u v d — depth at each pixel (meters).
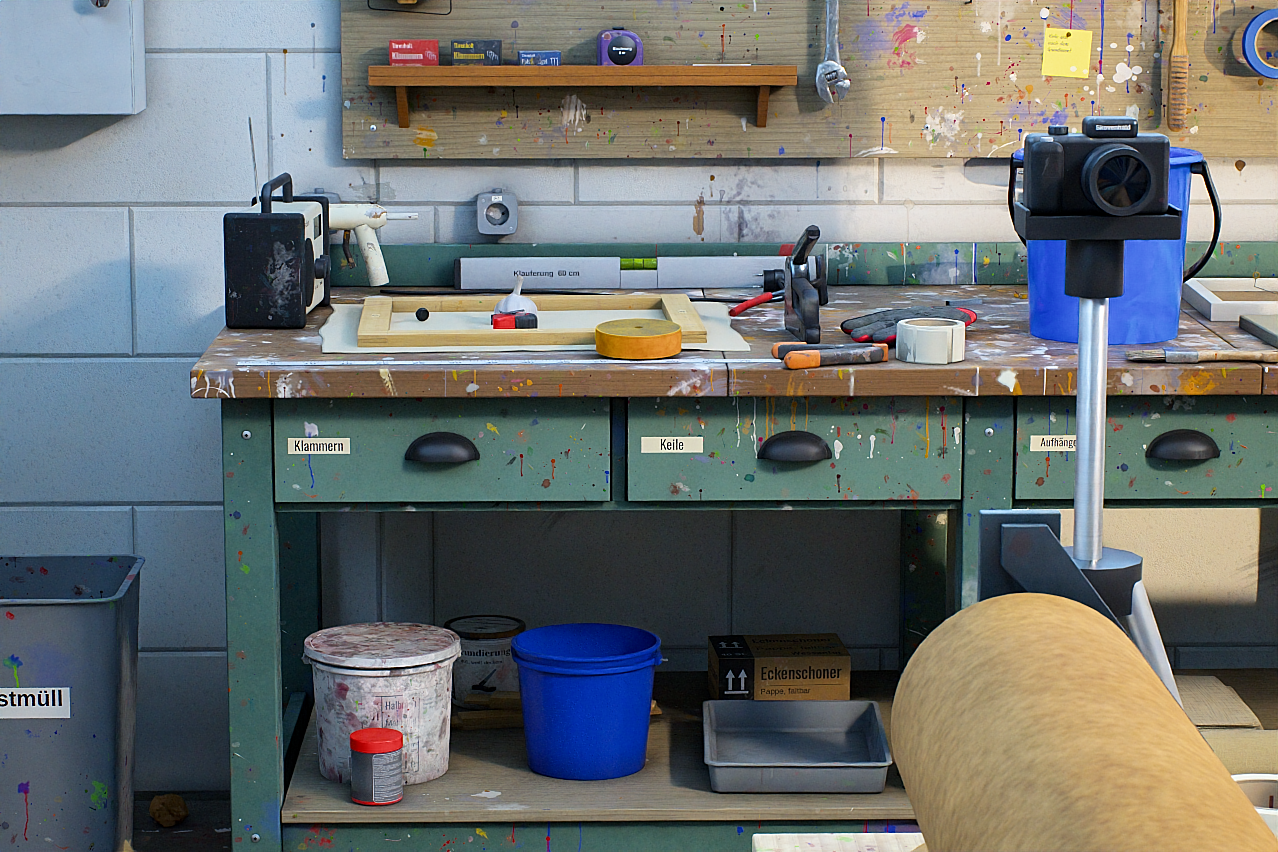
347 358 4.337
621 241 5.121
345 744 4.523
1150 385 4.266
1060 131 2.719
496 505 4.348
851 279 5.111
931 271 5.112
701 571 5.221
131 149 5.079
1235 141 5.078
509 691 4.918
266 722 4.380
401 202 5.105
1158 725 1.291
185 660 5.230
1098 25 5.040
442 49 5.026
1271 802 2.132
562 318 4.720
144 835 5.083
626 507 4.352
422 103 5.041
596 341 4.346
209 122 5.075
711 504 4.354
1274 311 4.695
